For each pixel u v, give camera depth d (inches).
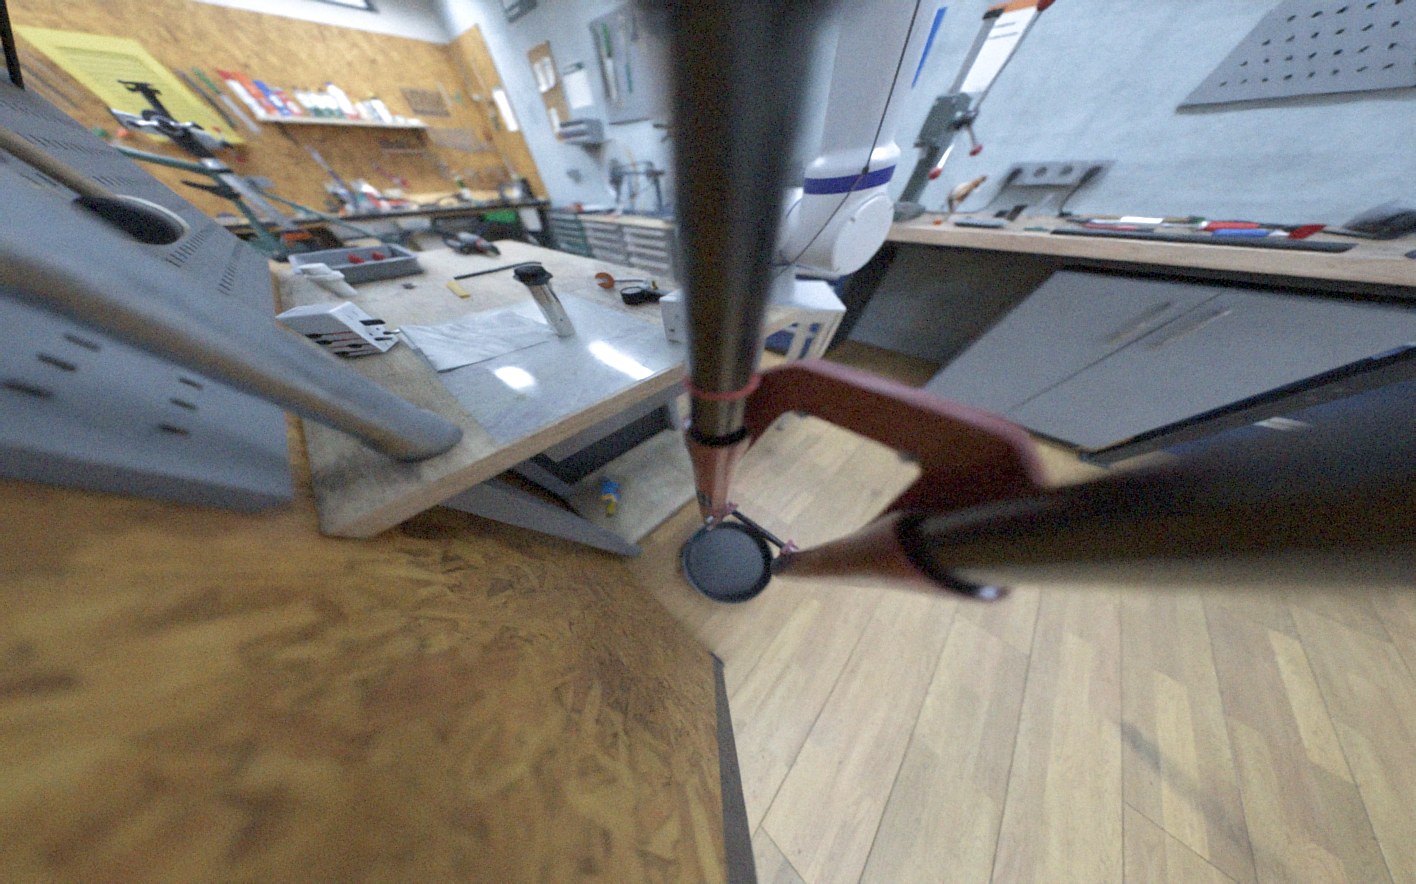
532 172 116.20
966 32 37.92
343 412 6.34
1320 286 24.92
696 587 31.12
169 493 4.95
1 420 3.83
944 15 38.02
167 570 4.30
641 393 11.62
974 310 58.40
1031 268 49.33
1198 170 34.92
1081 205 41.80
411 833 3.90
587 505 33.27
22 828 2.36
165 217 10.10
